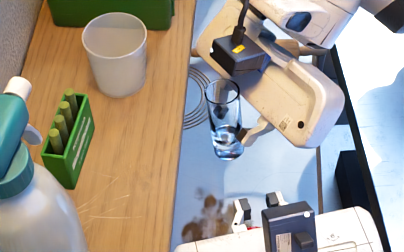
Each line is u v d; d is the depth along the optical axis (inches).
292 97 28.98
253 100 30.09
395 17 30.47
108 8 26.88
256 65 28.10
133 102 25.56
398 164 47.28
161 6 26.60
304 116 28.42
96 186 23.31
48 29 27.95
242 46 27.85
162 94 25.78
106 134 24.66
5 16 24.67
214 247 25.11
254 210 39.35
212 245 25.17
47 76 26.38
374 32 55.14
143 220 22.50
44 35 27.74
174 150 24.21
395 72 52.49
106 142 24.44
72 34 27.76
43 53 27.12
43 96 25.76
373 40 54.59
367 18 56.13
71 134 22.22
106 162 23.91
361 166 49.30
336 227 25.56
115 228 22.32
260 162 41.38
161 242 22.00
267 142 42.28
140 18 27.25
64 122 21.93
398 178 46.58
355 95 51.10
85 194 23.12
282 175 40.80
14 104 14.93
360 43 54.39
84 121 23.25
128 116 25.15
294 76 28.66
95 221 22.48
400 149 48.06
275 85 29.44
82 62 26.81
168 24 27.55
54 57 26.99
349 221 25.74
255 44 28.18
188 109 43.91
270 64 29.79
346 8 27.89
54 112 25.29
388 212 44.96
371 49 53.98
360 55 53.59
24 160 15.04
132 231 22.25
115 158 24.01
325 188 70.93
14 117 14.79
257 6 27.01
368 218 25.81
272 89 29.52
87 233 22.21
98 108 25.39
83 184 23.36
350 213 26.00
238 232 25.63
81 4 26.79
